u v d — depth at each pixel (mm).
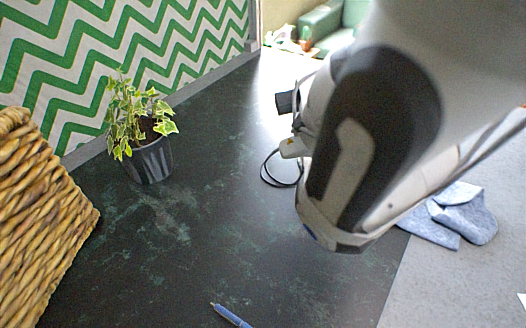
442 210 557
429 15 110
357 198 195
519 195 593
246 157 695
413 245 518
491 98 116
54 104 658
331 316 434
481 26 100
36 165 420
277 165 673
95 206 599
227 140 745
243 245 524
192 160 693
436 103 120
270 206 586
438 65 115
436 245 517
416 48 118
